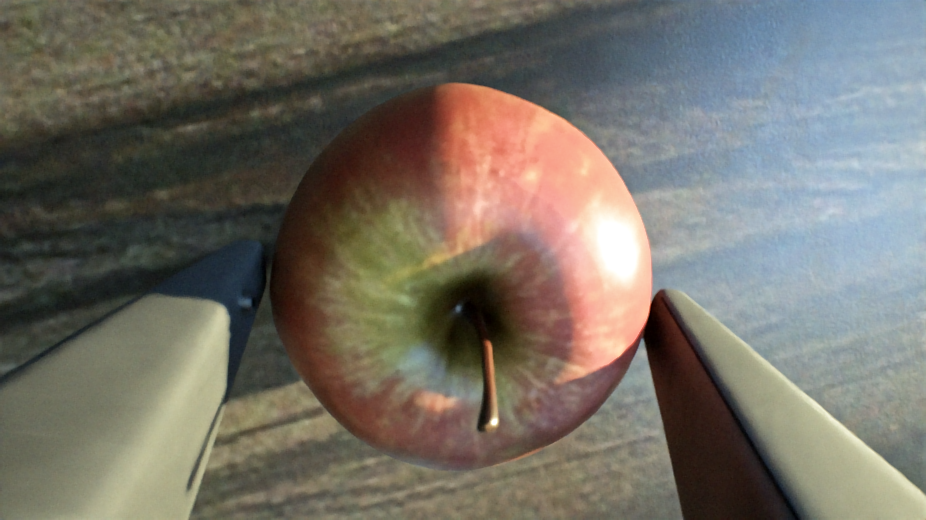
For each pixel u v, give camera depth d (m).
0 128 0.134
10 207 0.134
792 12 0.147
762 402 0.077
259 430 0.135
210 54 0.138
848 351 0.144
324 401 0.090
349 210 0.080
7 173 0.134
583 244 0.080
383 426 0.085
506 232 0.078
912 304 0.146
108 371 0.065
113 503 0.054
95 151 0.135
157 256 0.135
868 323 0.145
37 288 0.133
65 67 0.136
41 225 0.134
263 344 0.136
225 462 0.134
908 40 0.148
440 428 0.084
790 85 0.146
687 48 0.145
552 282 0.079
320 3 0.140
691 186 0.143
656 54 0.144
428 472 0.137
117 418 0.060
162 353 0.069
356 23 0.140
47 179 0.135
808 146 0.146
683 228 0.143
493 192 0.078
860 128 0.147
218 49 0.138
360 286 0.079
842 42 0.147
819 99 0.146
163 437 0.062
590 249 0.080
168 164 0.136
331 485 0.136
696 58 0.145
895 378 0.145
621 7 0.144
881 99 0.147
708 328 0.089
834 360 0.144
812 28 0.147
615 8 0.144
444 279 0.081
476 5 0.142
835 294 0.145
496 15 0.142
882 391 0.144
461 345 0.087
